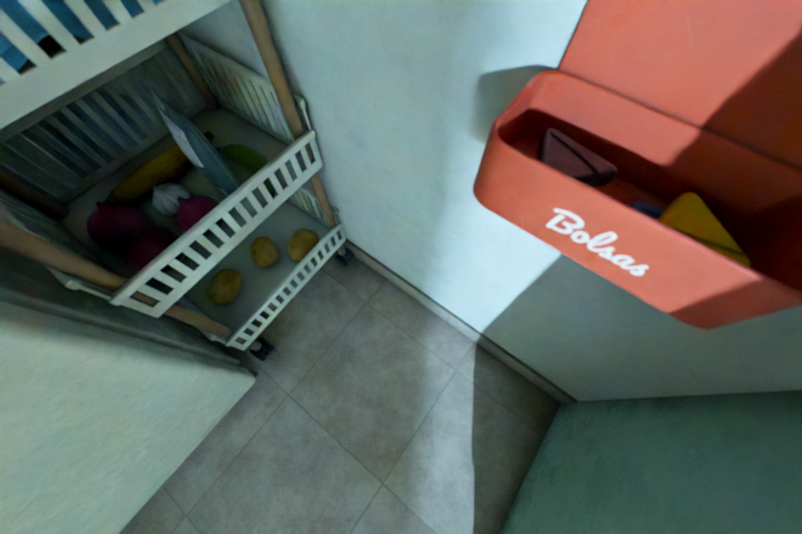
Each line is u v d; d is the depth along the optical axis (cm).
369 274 90.6
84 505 45.9
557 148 23.0
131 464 49.6
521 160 19.3
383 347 81.5
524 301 52.0
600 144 24.6
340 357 80.4
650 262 18.9
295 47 40.5
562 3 20.4
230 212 51.8
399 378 78.2
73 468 40.1
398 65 32.3
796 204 19.6
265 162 53.1
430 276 69.9
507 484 68.6
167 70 54.1
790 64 16.1
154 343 44.4
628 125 22.4
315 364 79.6
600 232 19.6
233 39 48.3
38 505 38.8
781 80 16.7
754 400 33.9
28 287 32.8
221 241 49.4
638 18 18.3
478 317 70.1
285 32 39.5
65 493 41.4
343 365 79.5
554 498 55.0
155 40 27.8
